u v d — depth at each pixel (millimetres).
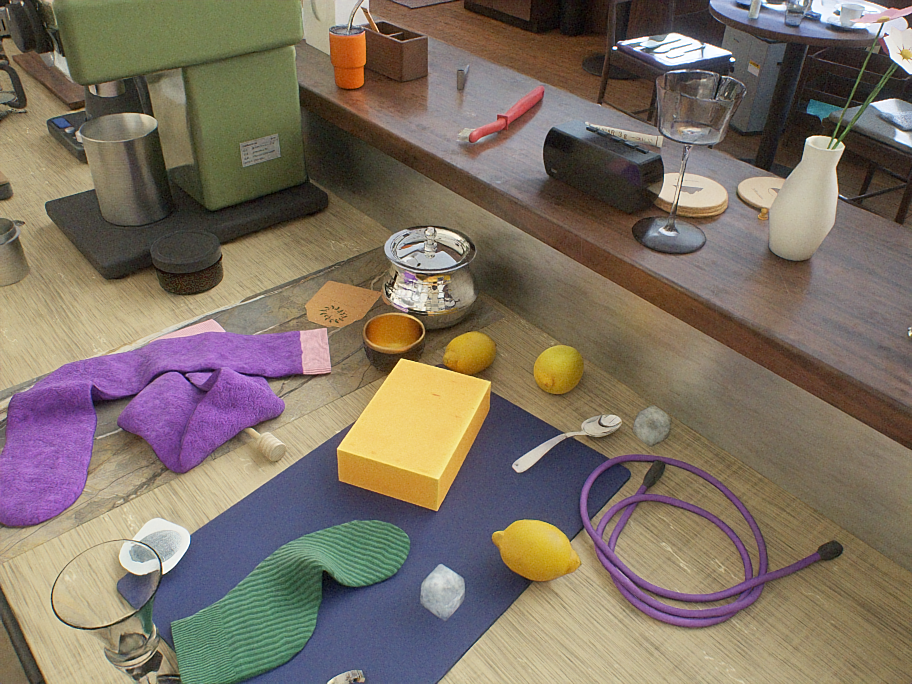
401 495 746
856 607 678
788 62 3045
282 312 993
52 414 813
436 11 5336
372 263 1092
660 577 696
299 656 620
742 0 3015
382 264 1091
